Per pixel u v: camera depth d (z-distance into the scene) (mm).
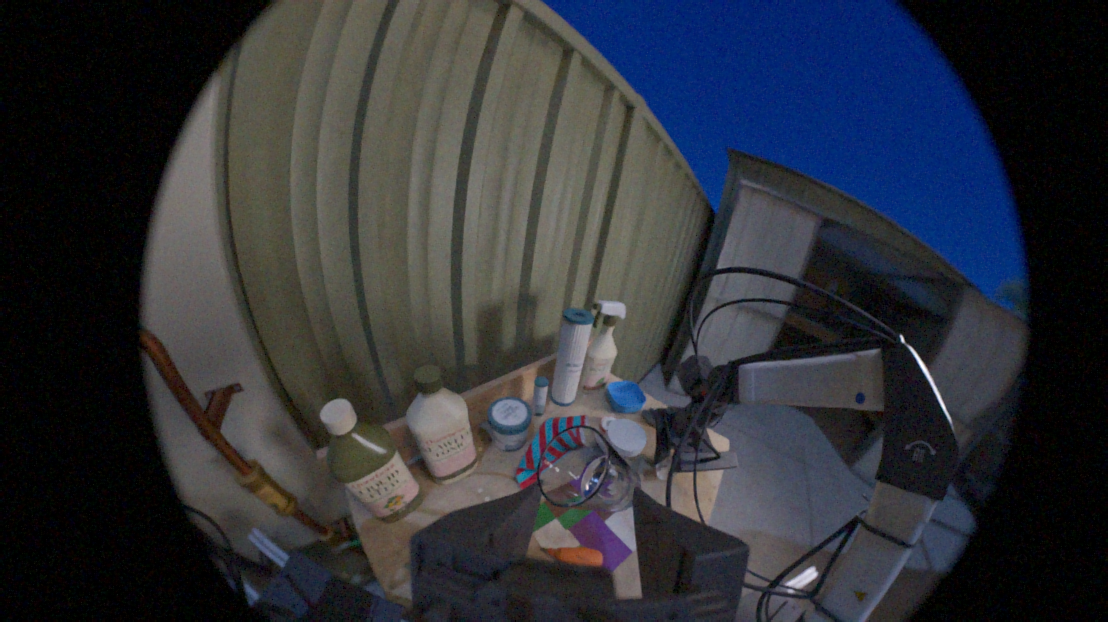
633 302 1250
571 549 244
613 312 552
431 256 379
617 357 1395
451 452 287
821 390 162
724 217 1695
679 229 1366
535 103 383
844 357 144
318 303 235
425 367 257
